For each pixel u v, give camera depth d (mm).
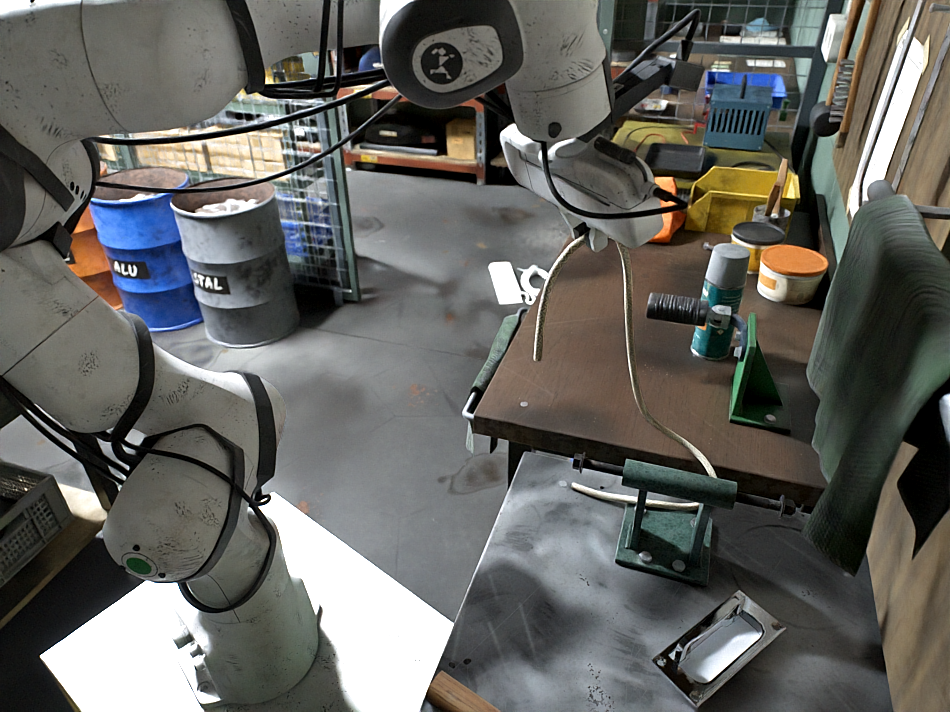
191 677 877
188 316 2920
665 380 1143
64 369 614
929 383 383
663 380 1143
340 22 584
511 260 3412
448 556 1916
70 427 648
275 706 853
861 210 580
